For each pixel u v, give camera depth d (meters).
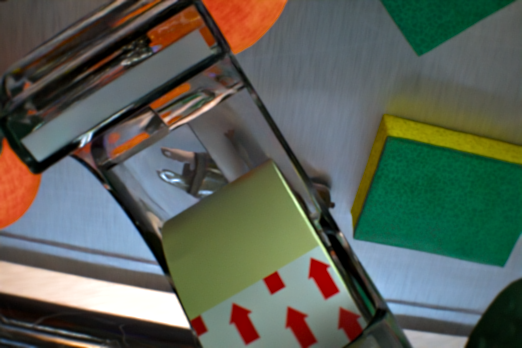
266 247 0.100
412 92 0.354
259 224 0.103
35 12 0.340
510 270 0.409
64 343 0.409
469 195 0.355
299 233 0.100
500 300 0.109
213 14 0.271
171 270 0.104
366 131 0.366
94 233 0.407
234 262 0.101
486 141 0.360
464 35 0.337
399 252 0.405
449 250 0.373
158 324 0.424
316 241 0.098
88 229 0.406
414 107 0.358
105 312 0.425
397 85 0.352
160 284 0.425
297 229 0.100
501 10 0.329
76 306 0.424
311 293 0.096
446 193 0.355
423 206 0.359
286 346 0.095
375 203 0.360
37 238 0.412
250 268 0.100
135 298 0.426
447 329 0.434
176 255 0.106
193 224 0.110
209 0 0.268
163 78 0.081
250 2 0.272
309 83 0.354
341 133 0.368
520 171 0.347
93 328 0.412
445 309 0.425
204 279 0.101
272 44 0.345
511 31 0.334
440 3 0.305
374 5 0.332
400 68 0.348
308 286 0.096
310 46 0.344
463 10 0.306
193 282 0.102
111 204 0.396
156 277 0.422
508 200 0.355
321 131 0.368
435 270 0.410
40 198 0.397
